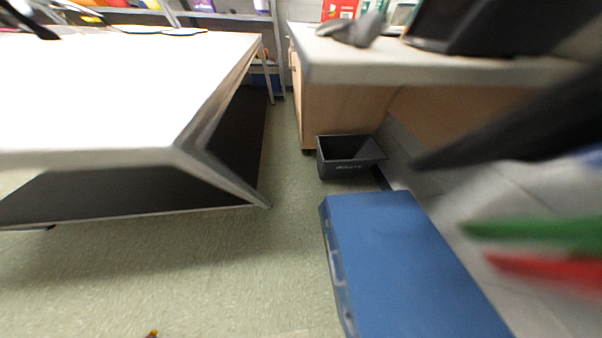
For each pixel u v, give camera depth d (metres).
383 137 0.900
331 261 0.422
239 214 0.803
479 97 0.381
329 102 0.689
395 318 0.329
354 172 0.881
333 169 0.788
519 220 0.133
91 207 0.588
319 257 0.676
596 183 0.271
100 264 0.622
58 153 0.170
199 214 0.793
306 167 1.073
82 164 0.208
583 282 0.106
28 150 0.163
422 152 0.635
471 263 0.487
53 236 0.688
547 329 0.343
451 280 0.383
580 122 0.153
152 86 0.302
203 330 0.507
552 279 0.124
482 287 0.462
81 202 0.601
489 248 0.436
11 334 0.483
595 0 0.169
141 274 0.605
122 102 0.242
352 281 0.372
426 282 0.378
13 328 0.492
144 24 1.326
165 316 0.526
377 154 0.762
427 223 0.489
